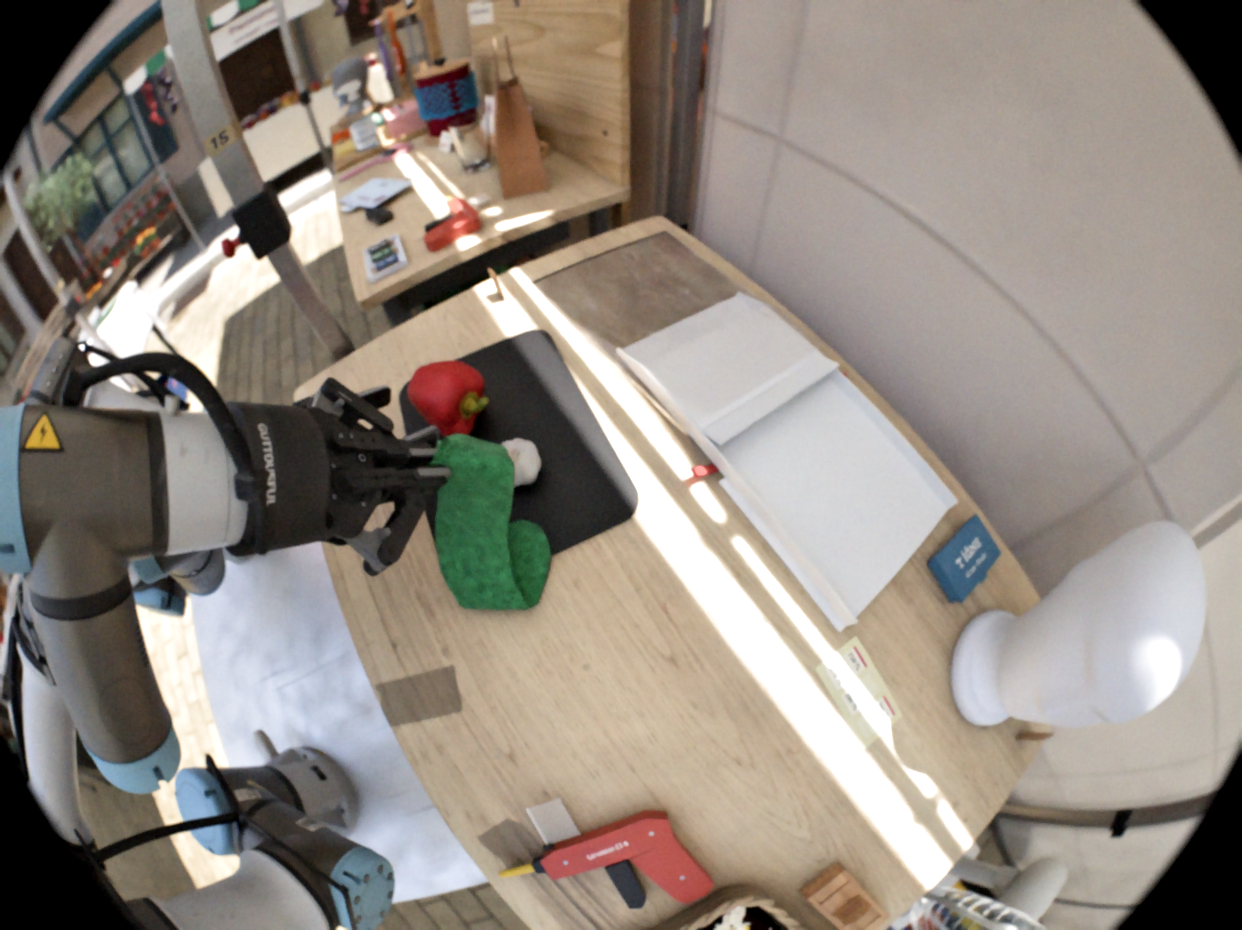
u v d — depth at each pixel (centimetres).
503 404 48.5
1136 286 16.2
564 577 39.3
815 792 28.4
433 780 29.2
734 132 51.9
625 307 56.8
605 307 56.8
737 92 46.1
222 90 17.8
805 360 48.6
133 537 8.0
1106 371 23.4
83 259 141.7
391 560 21.0
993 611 33.5
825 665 34.5
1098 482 28.1
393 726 31.5
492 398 48.9
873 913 18.3
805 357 48.9
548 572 39.6
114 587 6.9
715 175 61.0
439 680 34.1
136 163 155.3
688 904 23.2
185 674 85.7
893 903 19.7
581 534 40.9
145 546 8.7
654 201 79.8
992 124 21.8
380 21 93.6
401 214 69.0
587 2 41.9
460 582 36.2
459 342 54.2
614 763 30.9
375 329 162.5
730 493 42.9
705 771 30.3
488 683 34.3
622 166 65.4
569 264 61.9
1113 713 11.0
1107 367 23.1
